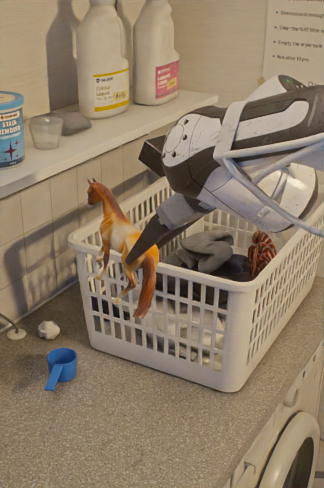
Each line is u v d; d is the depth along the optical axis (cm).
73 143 123.6
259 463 132.9
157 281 136.3
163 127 181.8
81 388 129.2
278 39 156.0
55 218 154.8
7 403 124.9
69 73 148.1
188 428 119.1
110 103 139.6
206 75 169.3
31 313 154.3
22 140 110.9
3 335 145.8
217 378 127.1
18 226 143.9
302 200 72.4
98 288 131.9
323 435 175.5
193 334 137.0
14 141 108.7
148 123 137.0
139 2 165.5
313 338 146.0
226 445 115.3
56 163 113.1
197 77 170.8
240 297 116.0
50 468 109.9
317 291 165.2
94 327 137.7
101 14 132.5
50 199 151.5
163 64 147.9
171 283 134.8
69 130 126.3
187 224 96.9
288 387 135.1
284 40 155.3
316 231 62.0
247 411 123.5
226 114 64.2
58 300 159.8
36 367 135.2
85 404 124.9
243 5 157.5
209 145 65.9
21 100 107.5
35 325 149.6
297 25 152.5
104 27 132.6
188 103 153.3
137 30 144.2
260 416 122.3
